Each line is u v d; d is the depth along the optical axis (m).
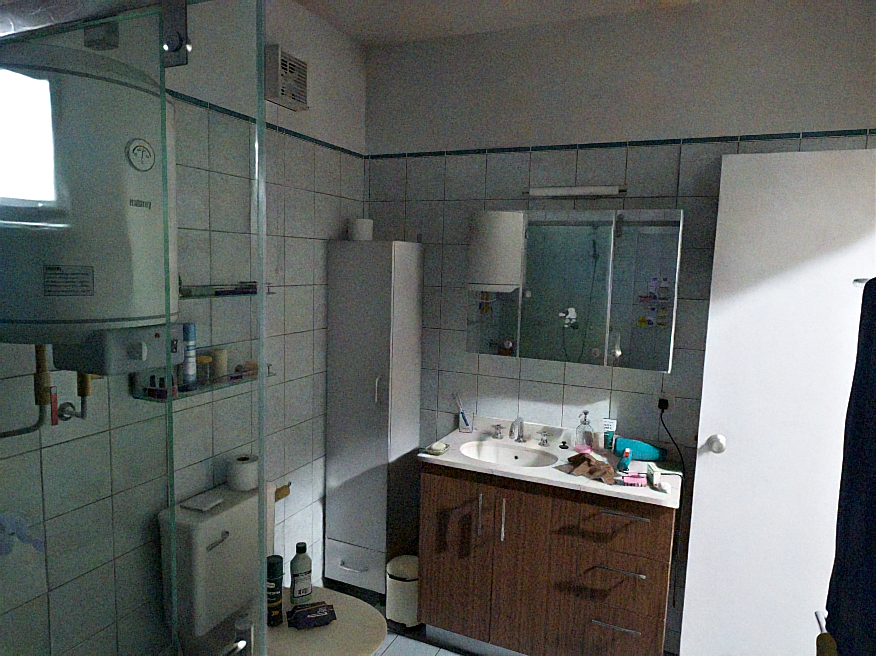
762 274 2.088
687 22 2.251
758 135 2.189
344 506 2.739
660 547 2.041
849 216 1.971
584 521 2.143
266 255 2.289
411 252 2.669
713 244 2.287
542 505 2.204
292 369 2.492
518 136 2.560
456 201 2.707
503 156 2.596
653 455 2.356
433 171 2.740
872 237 1.951
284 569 2.551
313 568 2.752
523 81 2.529
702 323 2.330
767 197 2.059
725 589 2.238
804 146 2.134
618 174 2.406
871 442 0.792
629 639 2.116
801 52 2.111
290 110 2.352
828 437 2.056
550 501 2.189
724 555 2.228
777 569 2.161
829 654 0.988
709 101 2.246
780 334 2.084
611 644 2.145
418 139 2.756
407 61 2.741
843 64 2.064
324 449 2.759
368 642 1.802
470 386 2.766
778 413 2.110
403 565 2.597
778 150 2.169
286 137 2.343
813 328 2.042
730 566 2.223
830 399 2.043
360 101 2.812
